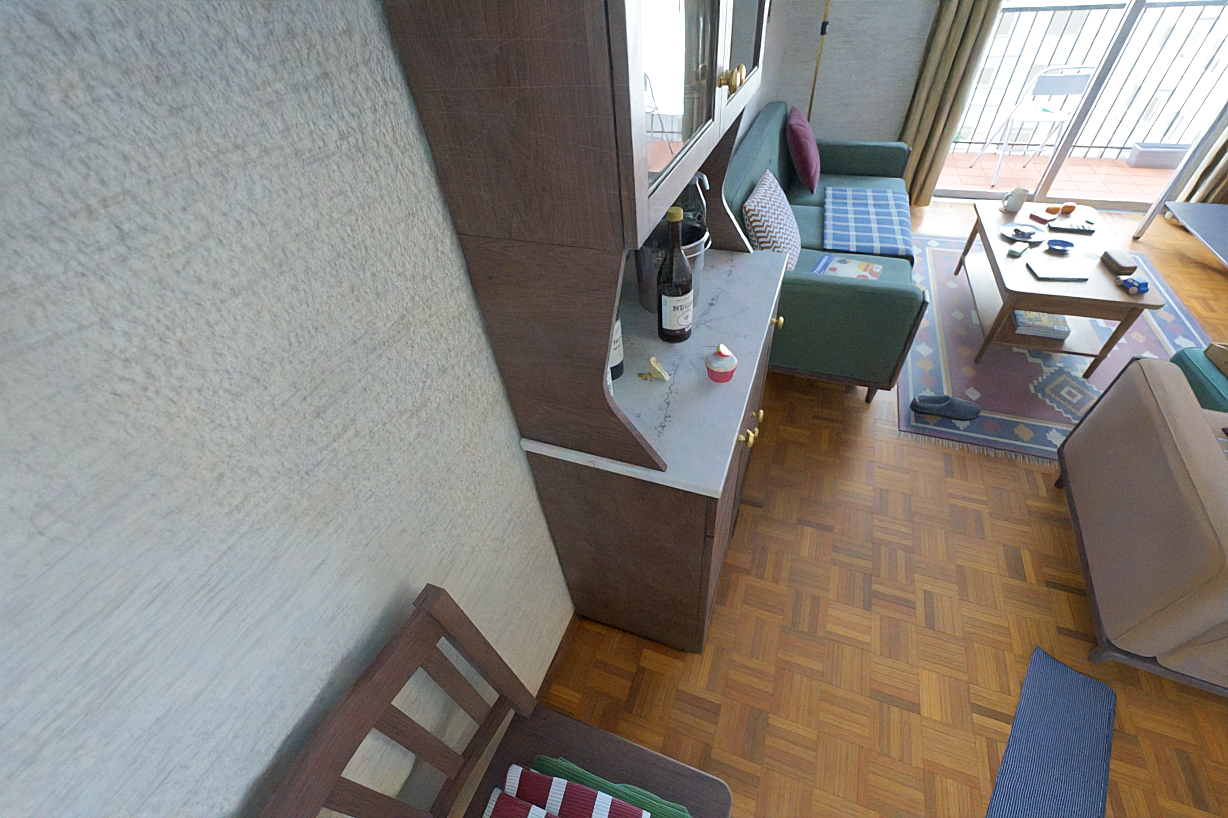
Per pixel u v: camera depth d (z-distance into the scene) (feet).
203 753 1.648
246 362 1.529
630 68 1.570
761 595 5.291
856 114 11.693
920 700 4.492
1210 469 3.818
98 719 1.349
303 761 1.860
